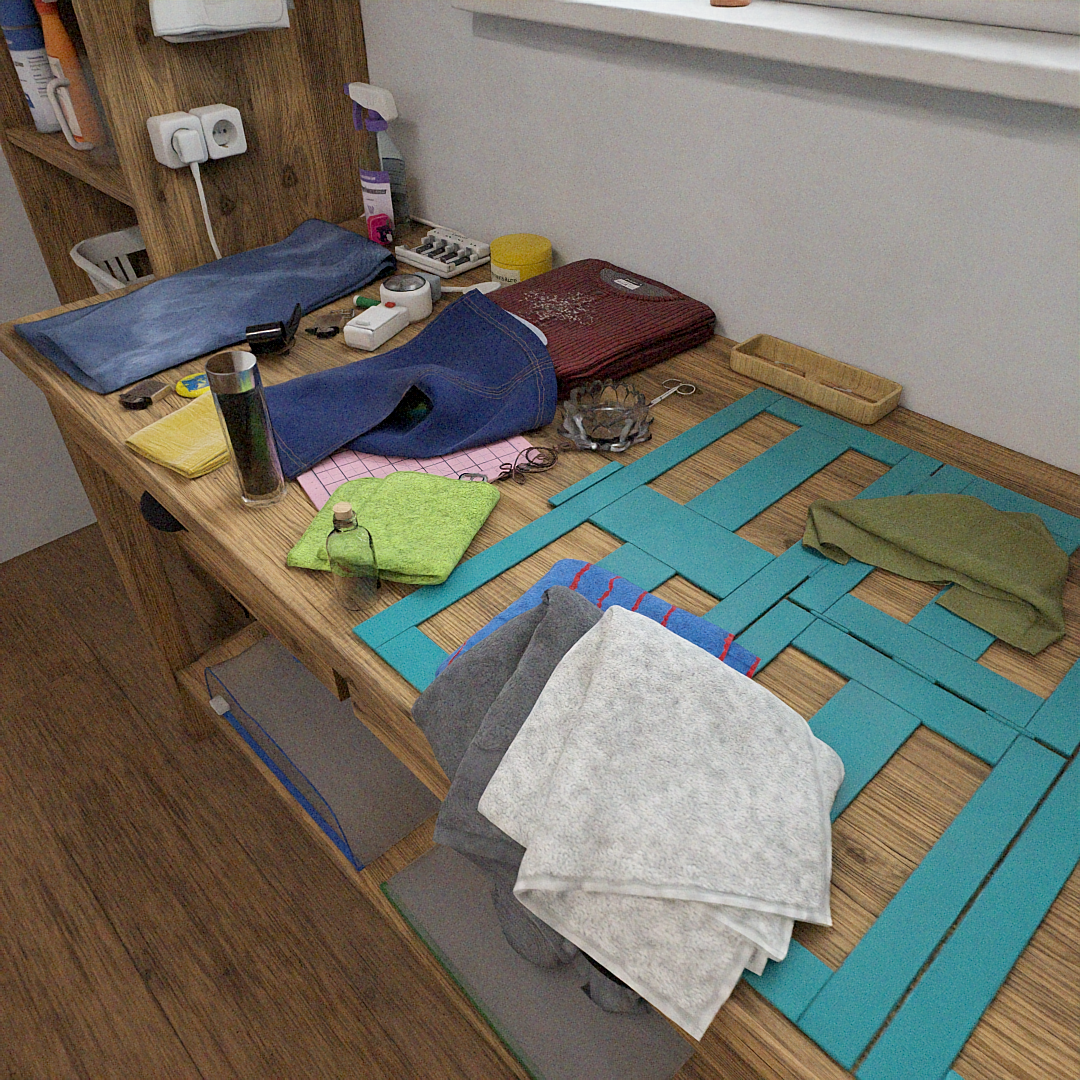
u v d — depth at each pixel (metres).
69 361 1.113
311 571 0.808
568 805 0.525
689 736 0.566
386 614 0.755
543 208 1.317
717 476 0.917
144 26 1.215
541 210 1.322
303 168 1.469
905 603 0.763
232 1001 1.364
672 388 1.054
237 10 1.214
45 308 2.005
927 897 0.549
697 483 0.907
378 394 1.004
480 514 0.843
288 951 1.424
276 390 1.057
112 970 1.404
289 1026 1.334
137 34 1.213
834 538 0.804
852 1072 0.477
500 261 1.259
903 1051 0.481
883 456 0.933
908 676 0.692
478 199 1.416
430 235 1.399
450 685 0.641
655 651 0.580
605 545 0.831
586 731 0.545
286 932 1.449
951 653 0.710
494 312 1.085
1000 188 0.849
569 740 0.548
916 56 0.796
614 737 0.547
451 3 1.185
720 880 0.527
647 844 0.529
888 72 0.819
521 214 1.358
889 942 0.527
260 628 1.720
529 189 1.321
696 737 0.567
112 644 1.972
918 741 0.648
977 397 0.959
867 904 0.551
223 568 0.998
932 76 0.794
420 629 0.747
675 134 1.090
